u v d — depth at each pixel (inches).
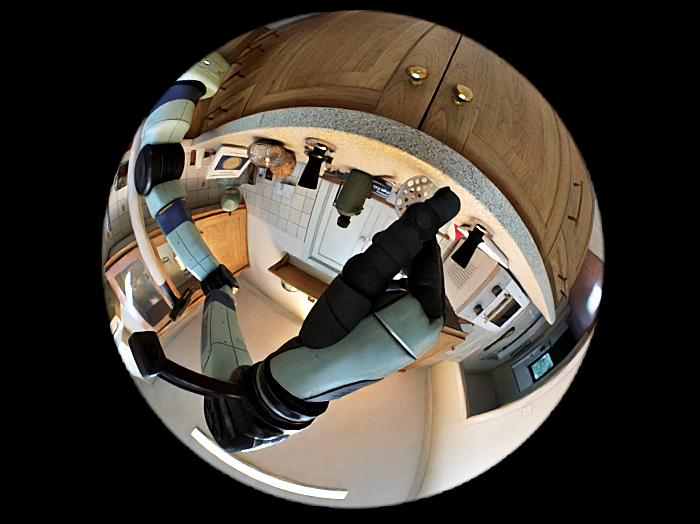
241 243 41.49
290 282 35.41
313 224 32.85
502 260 7.16
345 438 17.93
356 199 14.91
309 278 40.12
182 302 8.73
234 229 35.19
